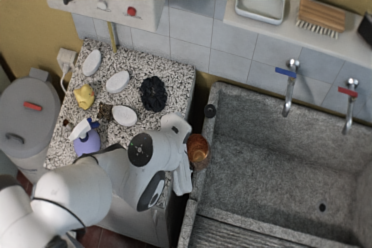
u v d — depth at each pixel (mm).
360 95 1395
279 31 1067
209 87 1683
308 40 1059
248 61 1443
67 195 749
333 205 1784
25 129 1768
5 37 1818
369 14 985
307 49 1290
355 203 1766
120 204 1584
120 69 1567
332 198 1794
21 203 739
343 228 1748
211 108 1534
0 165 2136
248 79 1536
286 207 1785
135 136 1017
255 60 1426
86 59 1554
